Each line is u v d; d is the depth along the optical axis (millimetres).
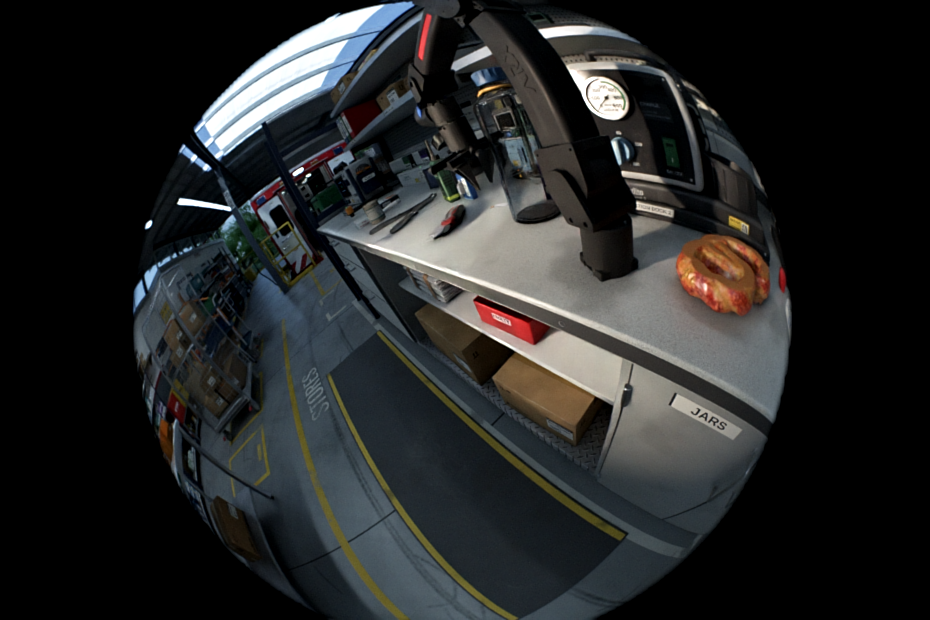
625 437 369
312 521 951
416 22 385
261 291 5690
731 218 186
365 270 1213
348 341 2088
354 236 832
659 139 217
